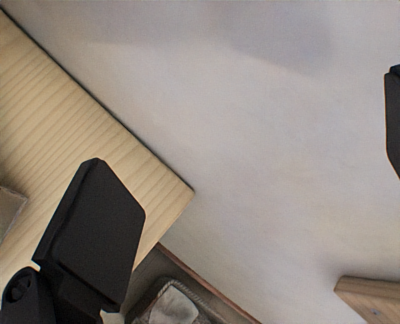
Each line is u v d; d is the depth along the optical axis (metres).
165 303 1.104
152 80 0.194
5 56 0.264
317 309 0.378
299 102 0.125
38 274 0.064
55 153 0.264
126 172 0.283
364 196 0.141
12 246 0.233
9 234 0.235
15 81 0.263
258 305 0.723
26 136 0.258
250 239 0.321
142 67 0.189
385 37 0.078
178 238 0.666
